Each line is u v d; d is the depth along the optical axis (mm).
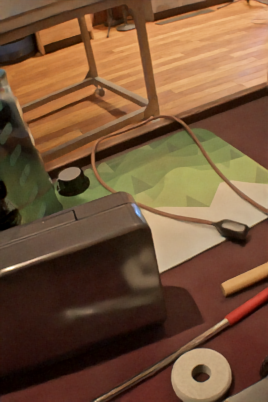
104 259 224
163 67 2868
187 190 398
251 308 273
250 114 503
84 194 423
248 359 249
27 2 1726
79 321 249
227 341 263
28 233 229
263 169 403
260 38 3085
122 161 461
